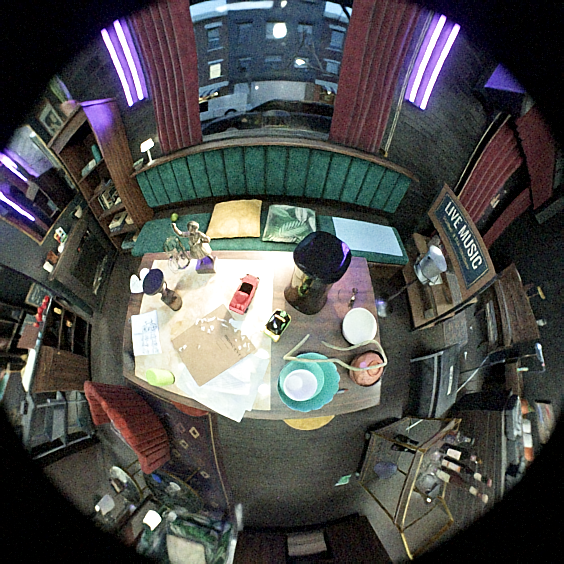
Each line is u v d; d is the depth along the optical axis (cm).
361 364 49.4
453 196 67.7
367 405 50.9
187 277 71.0
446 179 85.6
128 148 58.7
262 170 111.9
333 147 89.5
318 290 51.1
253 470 72.8
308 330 64.9
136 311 61.4
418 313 136.7
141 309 61.9
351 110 58.6
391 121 60.8
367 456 67.1
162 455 41.8
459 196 78.3
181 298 66.4
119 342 112.2
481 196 58.4
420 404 85.6
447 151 54.9
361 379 47.5
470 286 62.9
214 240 116.6
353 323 65.0
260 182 121.8
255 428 98.9
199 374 53.2
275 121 227.6
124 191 83.9
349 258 48.2
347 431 97.6
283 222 112.9
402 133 67.1
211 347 58.5
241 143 85.3
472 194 64.9
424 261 87.4
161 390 47.5
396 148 83.8
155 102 30.3
